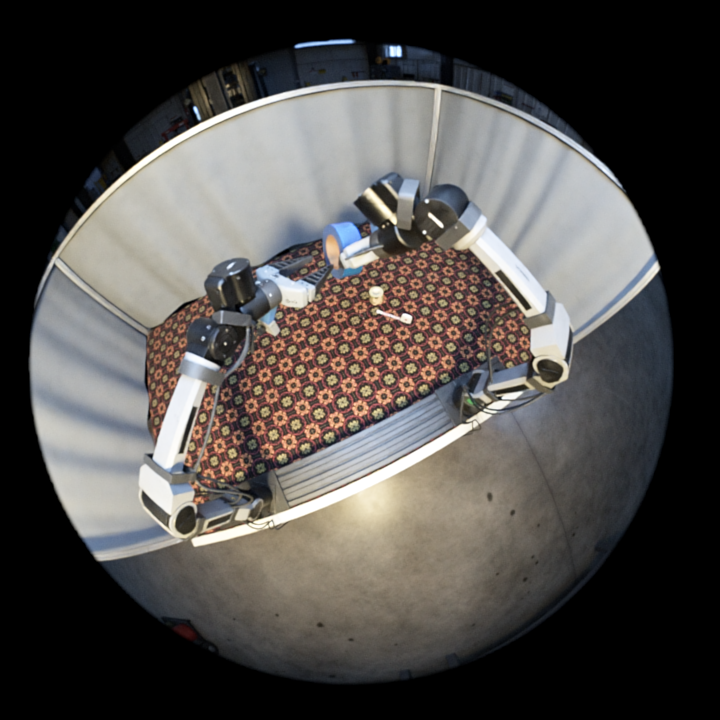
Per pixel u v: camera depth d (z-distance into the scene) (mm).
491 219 783
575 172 322
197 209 652
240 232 823
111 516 379
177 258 762
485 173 646
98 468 419
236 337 320
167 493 225
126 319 790
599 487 1108
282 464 689
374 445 654
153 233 612
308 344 834
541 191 494
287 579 1169
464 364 758
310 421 734
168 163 441
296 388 778
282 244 1006
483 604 948
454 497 1308
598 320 486
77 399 436
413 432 657
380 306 868
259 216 819
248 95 1362
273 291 367
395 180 236
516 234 709
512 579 993
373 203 260
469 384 557
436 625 930
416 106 566
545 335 254
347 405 743
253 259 976
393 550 1217
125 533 389
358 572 1174
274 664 768
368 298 886
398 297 877
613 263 372
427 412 674
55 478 216
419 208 227
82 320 523
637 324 1573
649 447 1042
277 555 1243
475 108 452
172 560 1189
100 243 485
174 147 402
